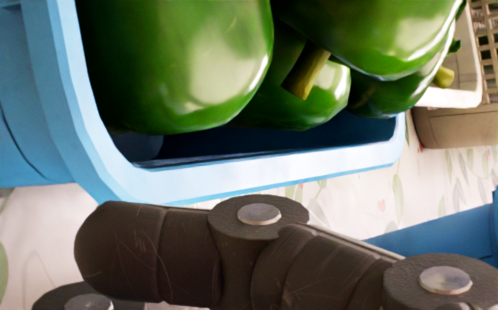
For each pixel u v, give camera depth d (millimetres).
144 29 367
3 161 372
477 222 735
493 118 1118
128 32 367
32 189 551
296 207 206
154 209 206
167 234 202
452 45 998
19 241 535
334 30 411
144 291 204
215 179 414
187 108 380
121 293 206
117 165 354
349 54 415
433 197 1171
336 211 915
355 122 633
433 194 1173
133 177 362
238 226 200
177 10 368
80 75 344
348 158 545
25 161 369
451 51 974
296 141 633
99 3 365
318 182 891
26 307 531
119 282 204
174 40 370
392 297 179
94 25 369
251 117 494
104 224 205
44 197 559
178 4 368
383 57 414
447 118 1136
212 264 200
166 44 369
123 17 366
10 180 382
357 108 573
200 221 203
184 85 376
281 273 193
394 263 188
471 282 182
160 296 206
